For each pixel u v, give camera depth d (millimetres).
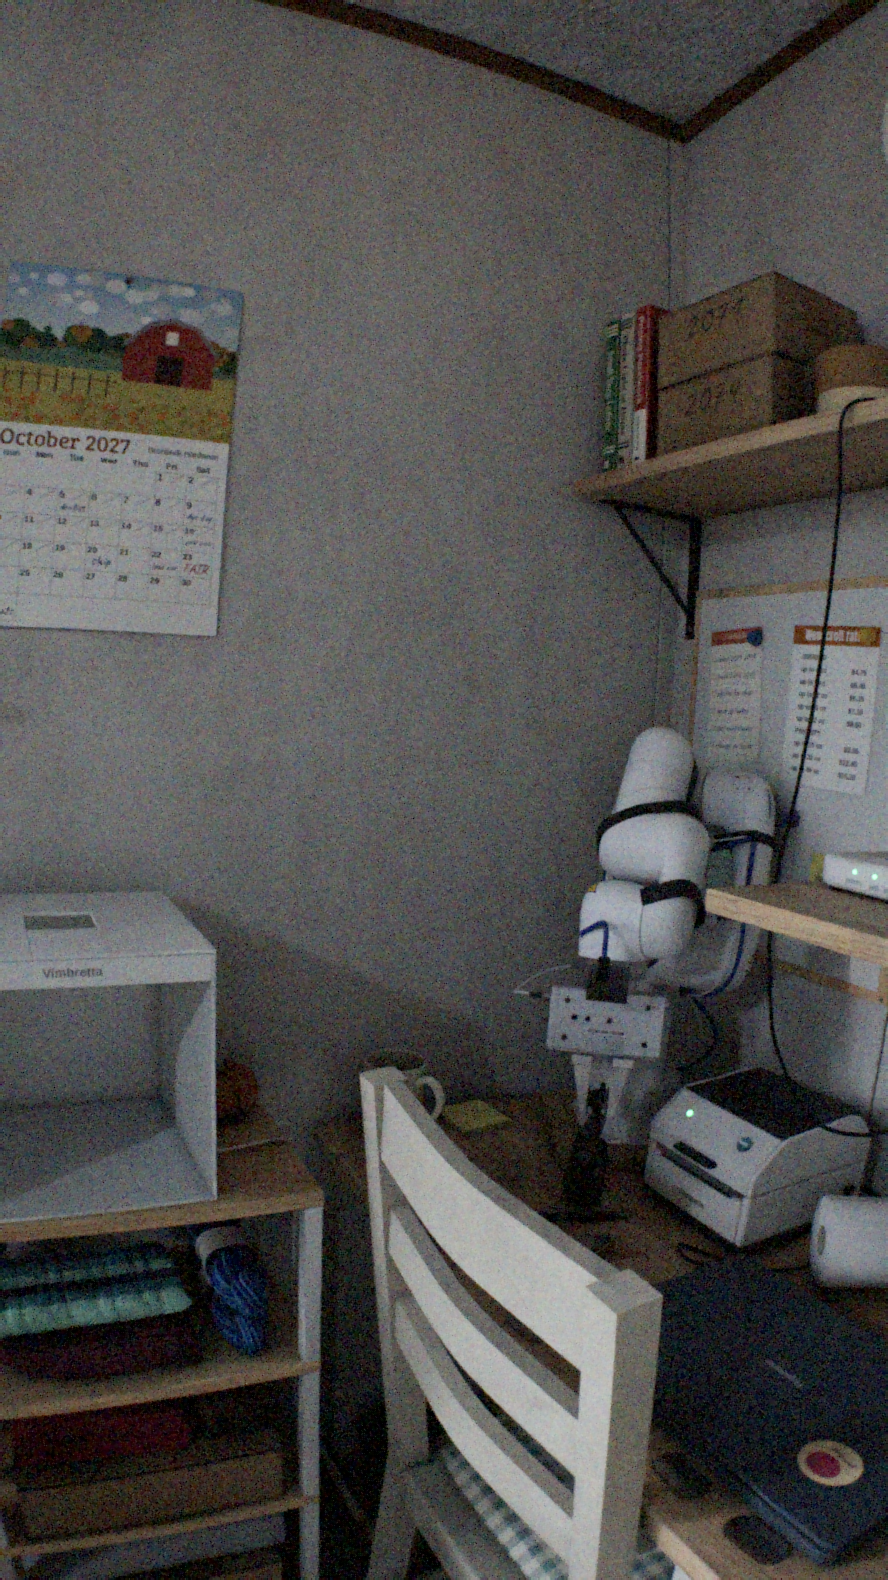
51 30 879
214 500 1059
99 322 971
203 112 980
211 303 1023
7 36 858
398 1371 886
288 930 1172
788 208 1104
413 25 1064
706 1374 675
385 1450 1243
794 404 955
